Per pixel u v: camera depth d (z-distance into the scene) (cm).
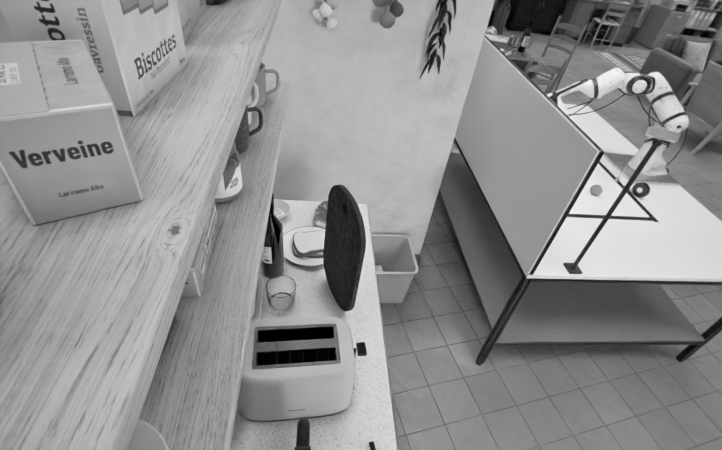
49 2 30.9
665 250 191.3
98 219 26.8
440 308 242.6
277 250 119.5
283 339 93.7
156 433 34.3
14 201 27.1
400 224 239.9
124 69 34.7
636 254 186.1
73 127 23.4
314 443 91.5
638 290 242.6
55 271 23.2
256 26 62.7
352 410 98.2
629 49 811.1
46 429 17.1
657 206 220.8
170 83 43.6
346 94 183.8
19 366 18.9
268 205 74.5
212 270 61.0
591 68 673.2
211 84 44.8
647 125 510.6
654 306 234.0
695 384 224.5
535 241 161.2
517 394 206.2
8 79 24.6
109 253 24.7
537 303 224.2
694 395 219.0
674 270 180.8
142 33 37.2
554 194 149.7
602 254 183.0
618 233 196.9
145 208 28.2
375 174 214.5
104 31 32.3
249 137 91.8
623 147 273.6
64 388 18.4
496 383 209.4
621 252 185.8
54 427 17.2
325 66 174.6
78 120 23.4
